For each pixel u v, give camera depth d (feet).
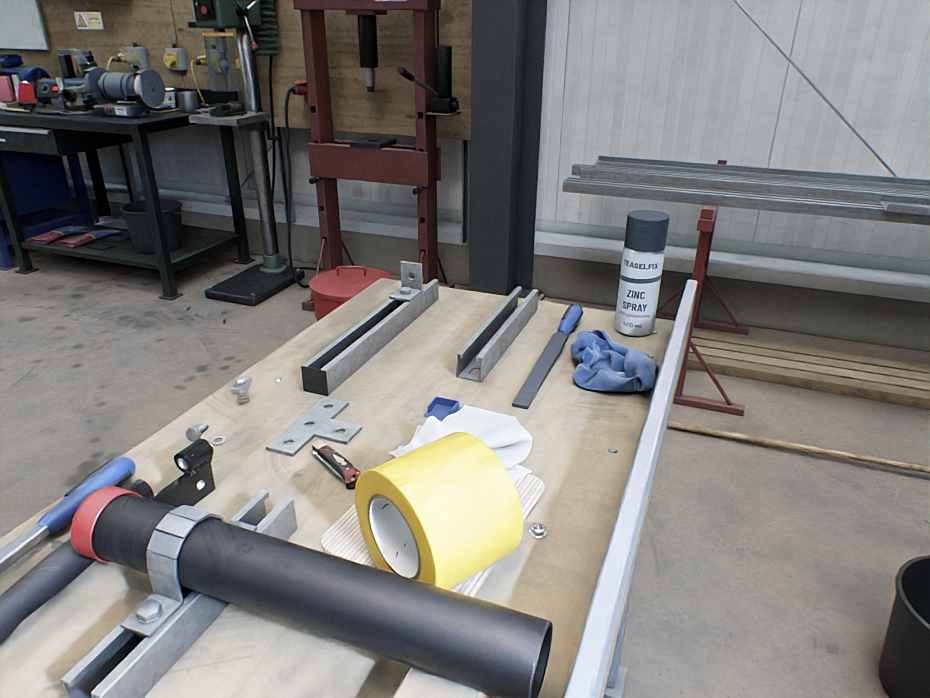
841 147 10.157
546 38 11.031
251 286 12.168
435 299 4.285
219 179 14.573
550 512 2.495
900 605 4.851
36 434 8.191
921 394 8.847
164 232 11.651
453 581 1.958
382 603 1.693
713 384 9.368
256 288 12.082
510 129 9.677
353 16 11.177
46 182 14.055
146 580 2.189
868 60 9.605
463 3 10.460
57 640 1.979
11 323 11.090
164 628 1.851
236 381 3.157
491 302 4.300
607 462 2.775
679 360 3.249
